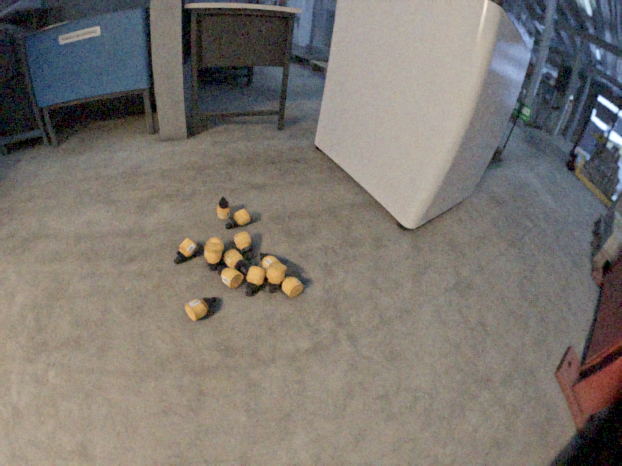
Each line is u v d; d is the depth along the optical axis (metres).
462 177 0.799
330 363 0.488
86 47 0.938
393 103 0.787
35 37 0.777
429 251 0.787
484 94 0.514
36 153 1.160
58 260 0.628
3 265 0.539
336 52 0.988
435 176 0.696
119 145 1.262
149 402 0.369
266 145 1.340
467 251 0.779
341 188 1.072
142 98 1.788
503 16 0.350
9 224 0.691
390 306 0.615
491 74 0.474
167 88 1.137
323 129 1.230
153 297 0.600
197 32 1.065
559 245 0.754
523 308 0.517
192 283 0.655
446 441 0.254
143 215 0.851
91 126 1.476
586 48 2.735
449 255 0.767
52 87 0.988
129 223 0.811
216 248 0.666
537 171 1.617
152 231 0.795
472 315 0.550
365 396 0.408
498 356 0.407
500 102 0.610
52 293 0.529
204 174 1.085
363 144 0.987
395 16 0.647
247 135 1.425
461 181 0.822
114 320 0.520
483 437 0.217
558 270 0.615
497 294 0.595
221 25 1.071
